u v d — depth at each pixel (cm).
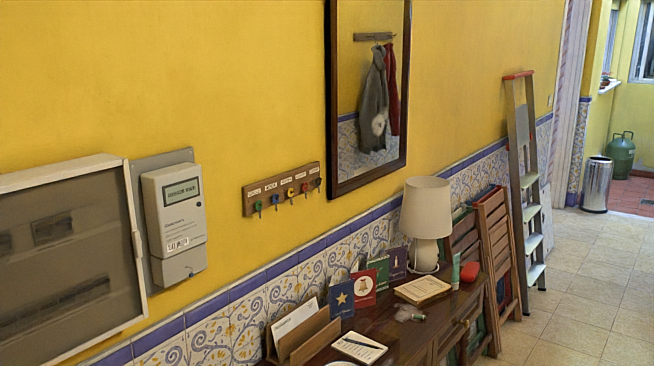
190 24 117.8
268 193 147.3
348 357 158.4
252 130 140.0
